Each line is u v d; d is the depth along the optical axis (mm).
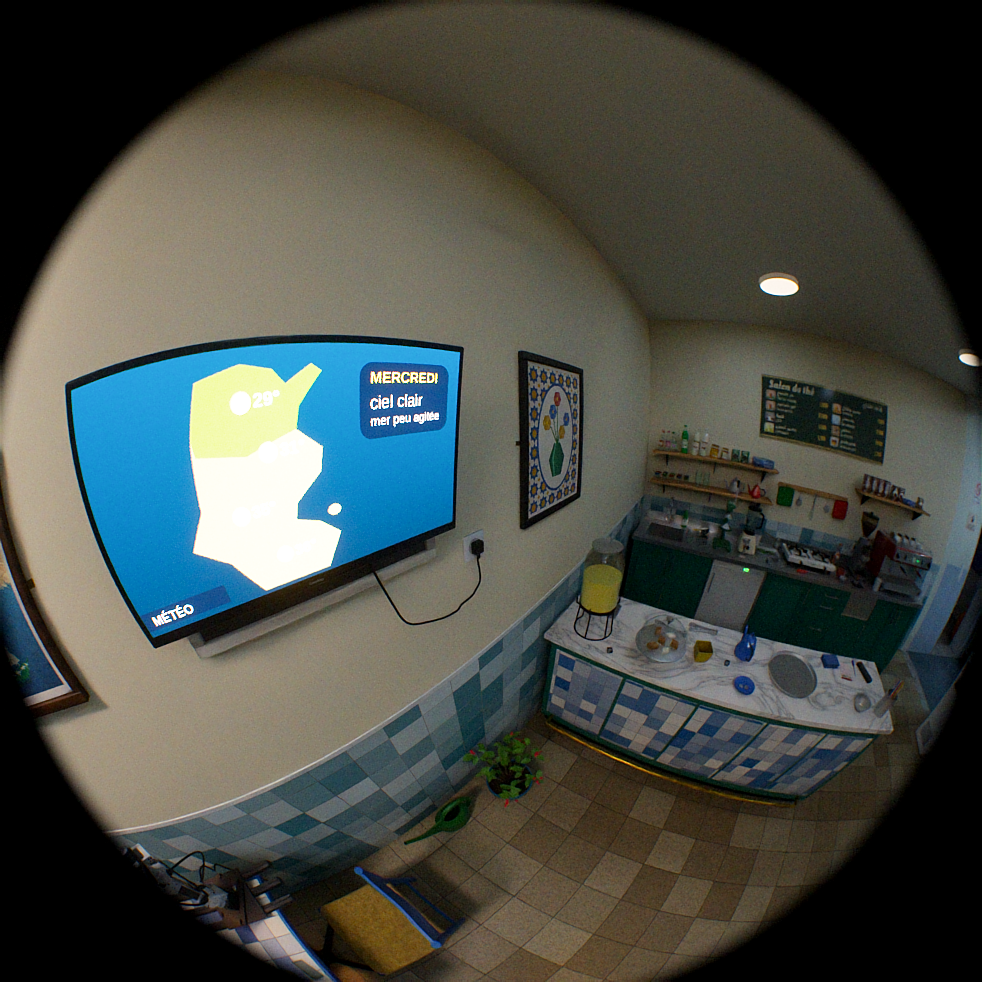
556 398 1064
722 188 407
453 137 412
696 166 361
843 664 549
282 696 443
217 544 298
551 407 1046
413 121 306
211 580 296
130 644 180
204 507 273
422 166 409
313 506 420
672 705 979
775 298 1034
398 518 571
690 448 2444
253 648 398
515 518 1012
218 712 312
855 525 1223
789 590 1517
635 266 1333
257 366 281
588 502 1546
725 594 1985
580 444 1283
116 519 153
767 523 1999
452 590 828
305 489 401
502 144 480
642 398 2290
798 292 802
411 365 478
